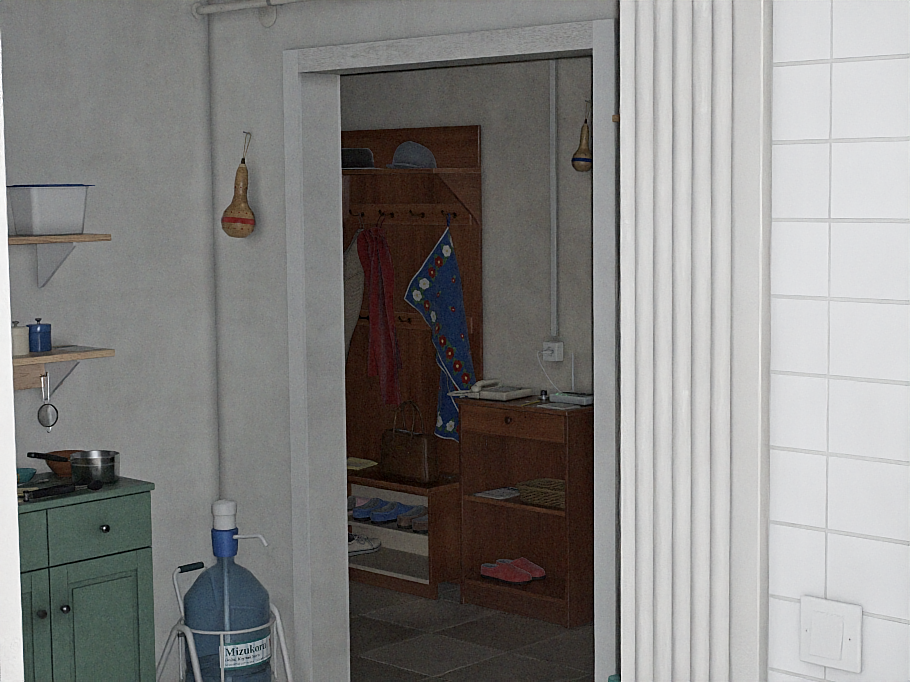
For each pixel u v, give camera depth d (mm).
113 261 5064
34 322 4871
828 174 2020
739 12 2065
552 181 6584
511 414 6473
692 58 2124
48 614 4501
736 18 2069
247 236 5222
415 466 6820
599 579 4311
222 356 5356
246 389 5283
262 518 5277
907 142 1944
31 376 4852
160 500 5247
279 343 5153
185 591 5341
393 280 7113
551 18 4296
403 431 6922
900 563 1991
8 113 4768
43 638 4493
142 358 5165
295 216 5037
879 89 1964
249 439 5292
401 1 4670
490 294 6884
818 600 2065
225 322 5332
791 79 2046
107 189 5033
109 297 5061
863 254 1995
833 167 2015
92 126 4981
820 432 2055
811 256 2045
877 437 2000
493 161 6816
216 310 5360
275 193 5112
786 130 2056
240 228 5114
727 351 2121
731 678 2151
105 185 5027
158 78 5149
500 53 4411
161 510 5252
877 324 1988
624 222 2215
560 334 6636
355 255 7266
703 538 2167
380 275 7172
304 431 5084
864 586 2028
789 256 2067
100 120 5001
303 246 5035
